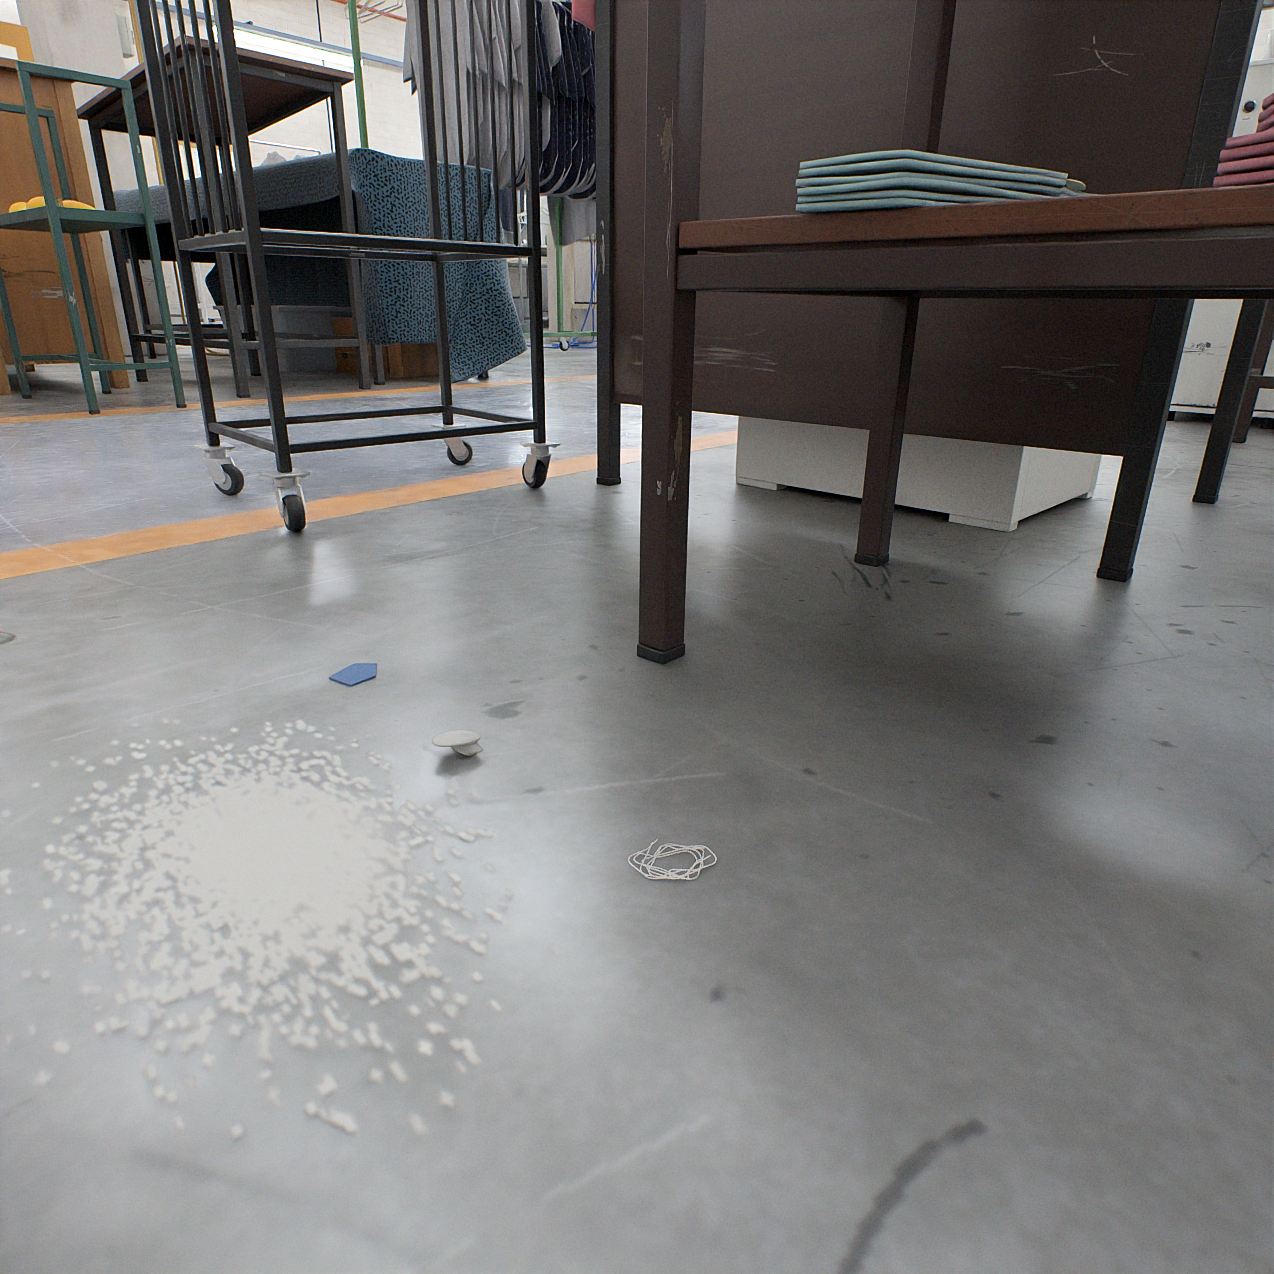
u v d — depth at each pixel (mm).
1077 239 502
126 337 4677
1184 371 2388
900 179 501
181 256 1250
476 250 1244
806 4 1057
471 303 3414
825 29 1050
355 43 4240
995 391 1031
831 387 1170
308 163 3092
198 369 1306
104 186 3025
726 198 1198
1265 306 1293
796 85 1092
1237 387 1334
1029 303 982
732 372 1267
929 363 1074
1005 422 1033
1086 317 948
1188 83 838
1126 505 964
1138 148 878
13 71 2600
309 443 1159
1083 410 974
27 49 2778
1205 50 823
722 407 1295
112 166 4439
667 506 695
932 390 1081
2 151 2629
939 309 1049
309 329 3787
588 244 7020
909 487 1288
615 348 1401
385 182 3034
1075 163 917
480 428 1329
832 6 1038
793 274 573
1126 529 971
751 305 1217
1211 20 815
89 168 4367
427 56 1404
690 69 593
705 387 1305
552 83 4194
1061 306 961
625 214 1318
